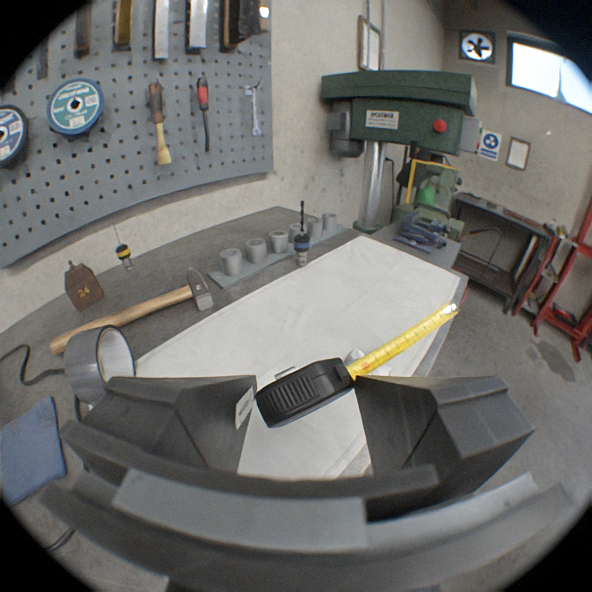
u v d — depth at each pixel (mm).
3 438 110
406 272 457
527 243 1538
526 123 1076
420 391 53
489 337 1401
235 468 81
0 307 261
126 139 359
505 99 1095
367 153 742
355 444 200
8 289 274
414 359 282
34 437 138
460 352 1317
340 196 1099
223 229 642
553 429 724
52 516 79
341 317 350
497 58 887
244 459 187
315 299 385
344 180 1062
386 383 79
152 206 513
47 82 158
